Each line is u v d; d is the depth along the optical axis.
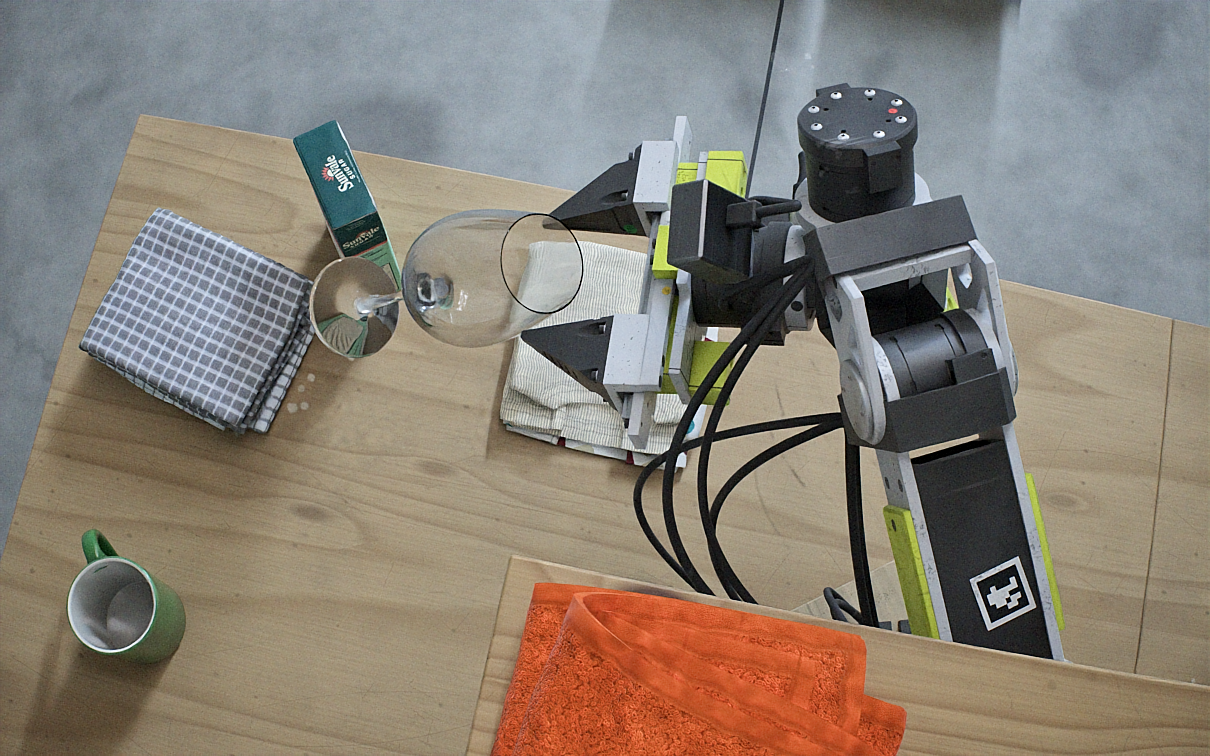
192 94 2.333
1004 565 0.713
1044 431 1.255
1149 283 2.235
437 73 2.340
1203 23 2.380
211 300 1.221
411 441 1.253
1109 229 2.262
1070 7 2.384
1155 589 1.213
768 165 2.291
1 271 2.244
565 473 1.245
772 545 1.227
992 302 0.701
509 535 1.230
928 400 0.695
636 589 0.635
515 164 2.292
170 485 1.242
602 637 0.581
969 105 2.325
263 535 1.229
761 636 0.610
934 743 0.615
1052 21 2.375
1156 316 1.286
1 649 1.198
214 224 1.313
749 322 0.735
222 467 1.247
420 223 1.312
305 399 1.264
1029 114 2.321
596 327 0.812
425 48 2.354
